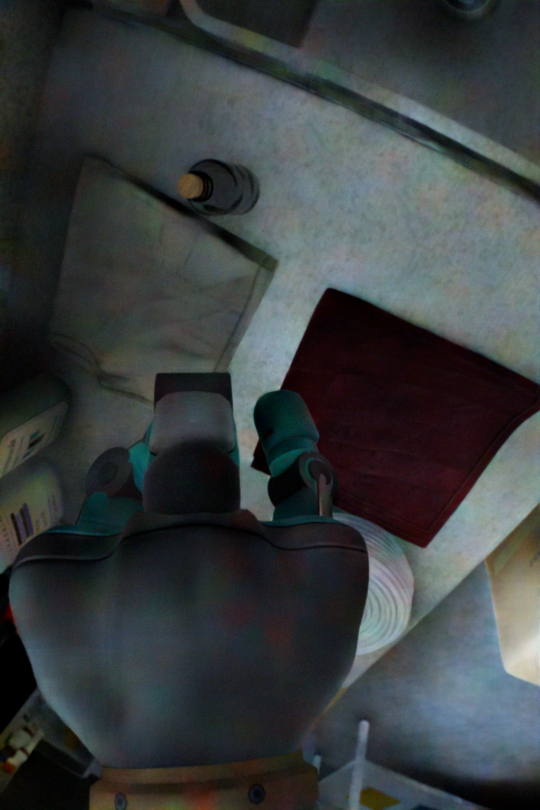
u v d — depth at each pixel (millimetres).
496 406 373
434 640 1727
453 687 1820
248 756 95
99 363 448
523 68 488
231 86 333
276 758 98
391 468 436
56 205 415
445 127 308
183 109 349
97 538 112
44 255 441
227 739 91
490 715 1844
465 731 1935
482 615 1611
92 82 356
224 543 96
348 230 358
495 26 474
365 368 398
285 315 403
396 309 375
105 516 157
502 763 1984
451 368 359
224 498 101
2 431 408
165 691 88
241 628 93
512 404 362
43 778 1792
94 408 509
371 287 373
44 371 506
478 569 1529
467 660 1731
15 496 497
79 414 519
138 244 399
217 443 111
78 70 354
